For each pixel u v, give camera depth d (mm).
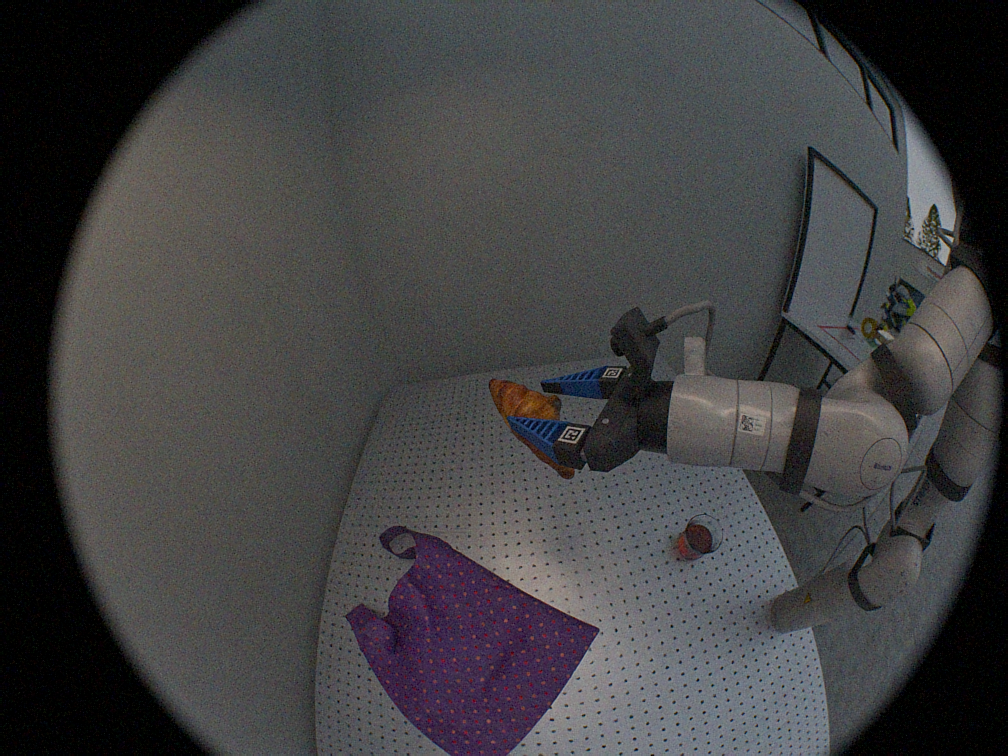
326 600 369
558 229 884
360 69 346
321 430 592
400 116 530
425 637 311
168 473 143
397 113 519
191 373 213
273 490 383
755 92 365
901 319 379
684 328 1206
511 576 434
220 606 148
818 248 786
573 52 411
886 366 71
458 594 399
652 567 410
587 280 1025
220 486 249
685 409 174
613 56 409
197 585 124
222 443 274
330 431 632
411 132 581
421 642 305
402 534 507
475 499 570
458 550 479
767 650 205
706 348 226
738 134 552
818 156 418
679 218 853
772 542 369
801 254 808
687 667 245
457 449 684
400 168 663
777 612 243
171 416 166
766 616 260
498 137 642
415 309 1026
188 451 193
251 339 366
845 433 86
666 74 432
